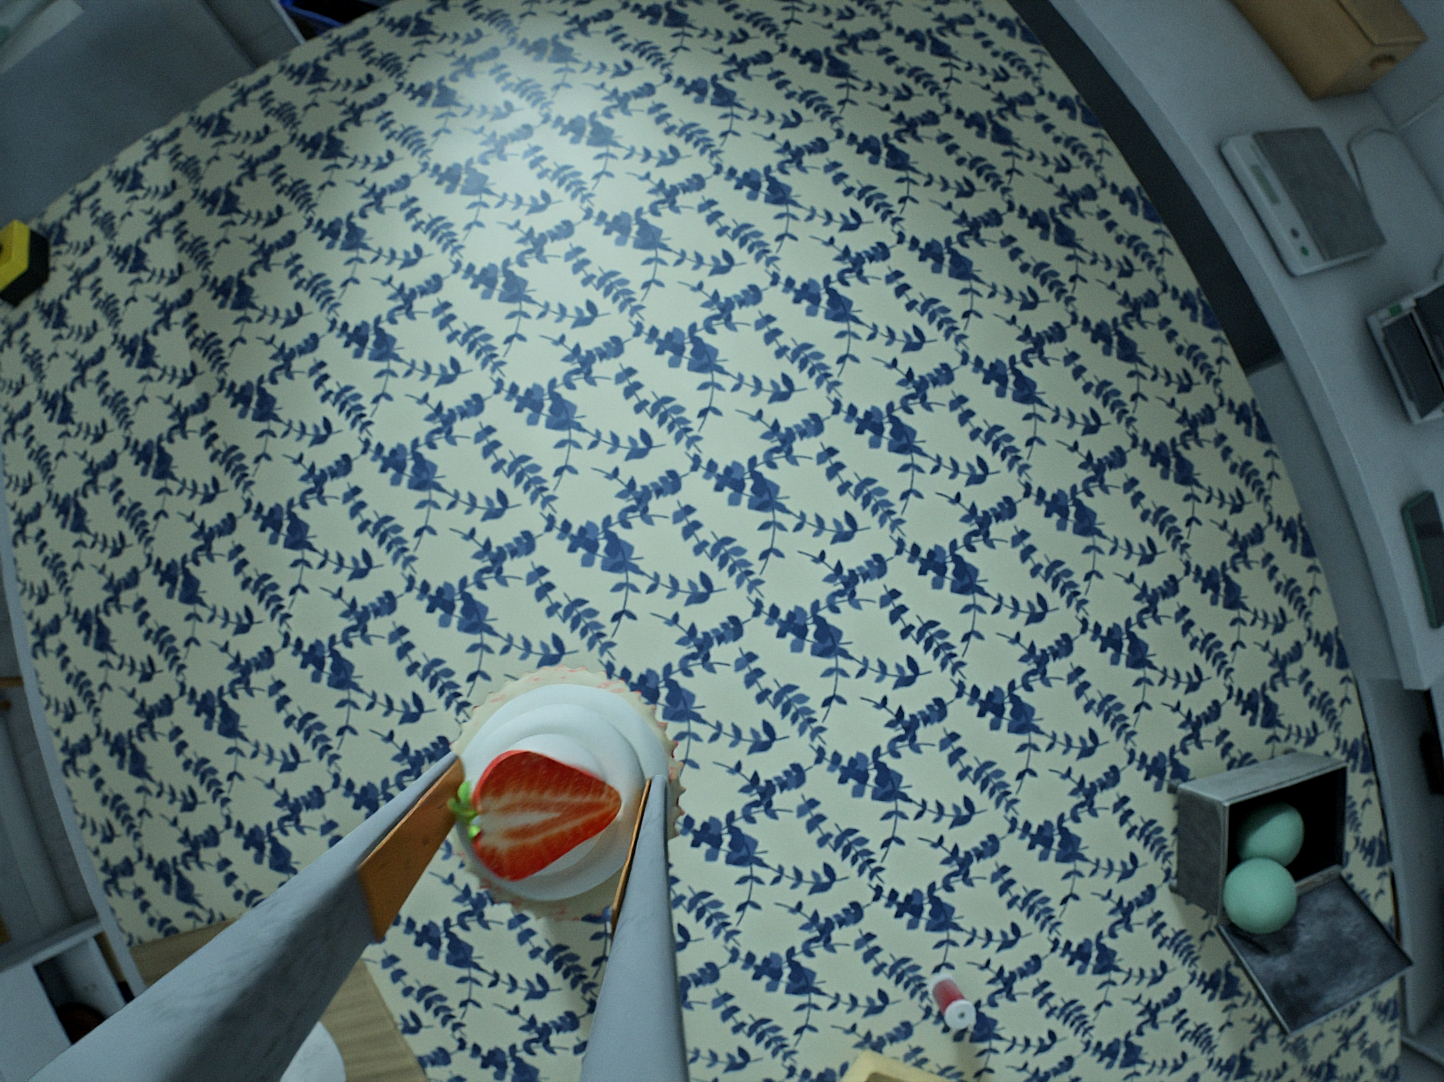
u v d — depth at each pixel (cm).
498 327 47.9
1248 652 46.8
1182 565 47.4
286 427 46.7
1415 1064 58.2
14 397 46.4
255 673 44.6
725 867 44.2
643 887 9.8
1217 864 38.8
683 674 45.6
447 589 45.7
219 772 43.7
